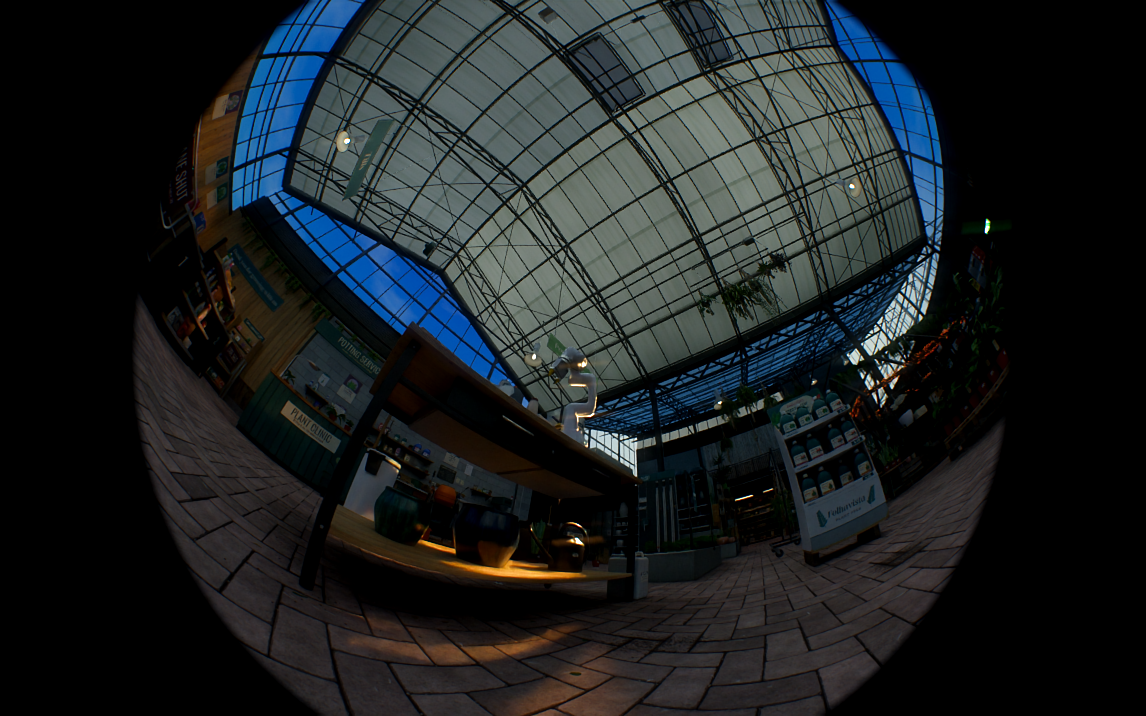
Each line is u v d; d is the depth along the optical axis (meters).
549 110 3.990
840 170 2.549
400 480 3.792
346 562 0.453
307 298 3.475
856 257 3.439
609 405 8.979
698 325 6.157
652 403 6.672
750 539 8.177
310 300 3.651
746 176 3.968
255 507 0.256
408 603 0.401
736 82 2.646
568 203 5.728
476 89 3.180
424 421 0.916
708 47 2.123
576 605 0.878
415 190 5.066
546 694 0.148
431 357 0.786
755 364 7.738
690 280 5.704
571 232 6.087
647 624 0.554
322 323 2.490
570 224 5.990
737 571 1.443
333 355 3.988
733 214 4.558
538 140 4.677
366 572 0.472
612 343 7.139
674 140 4.150
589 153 4.919
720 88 2.937
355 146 3.258
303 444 1.651
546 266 6.751
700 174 4.379
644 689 0.154
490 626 0.446
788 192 3.544
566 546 1.122
